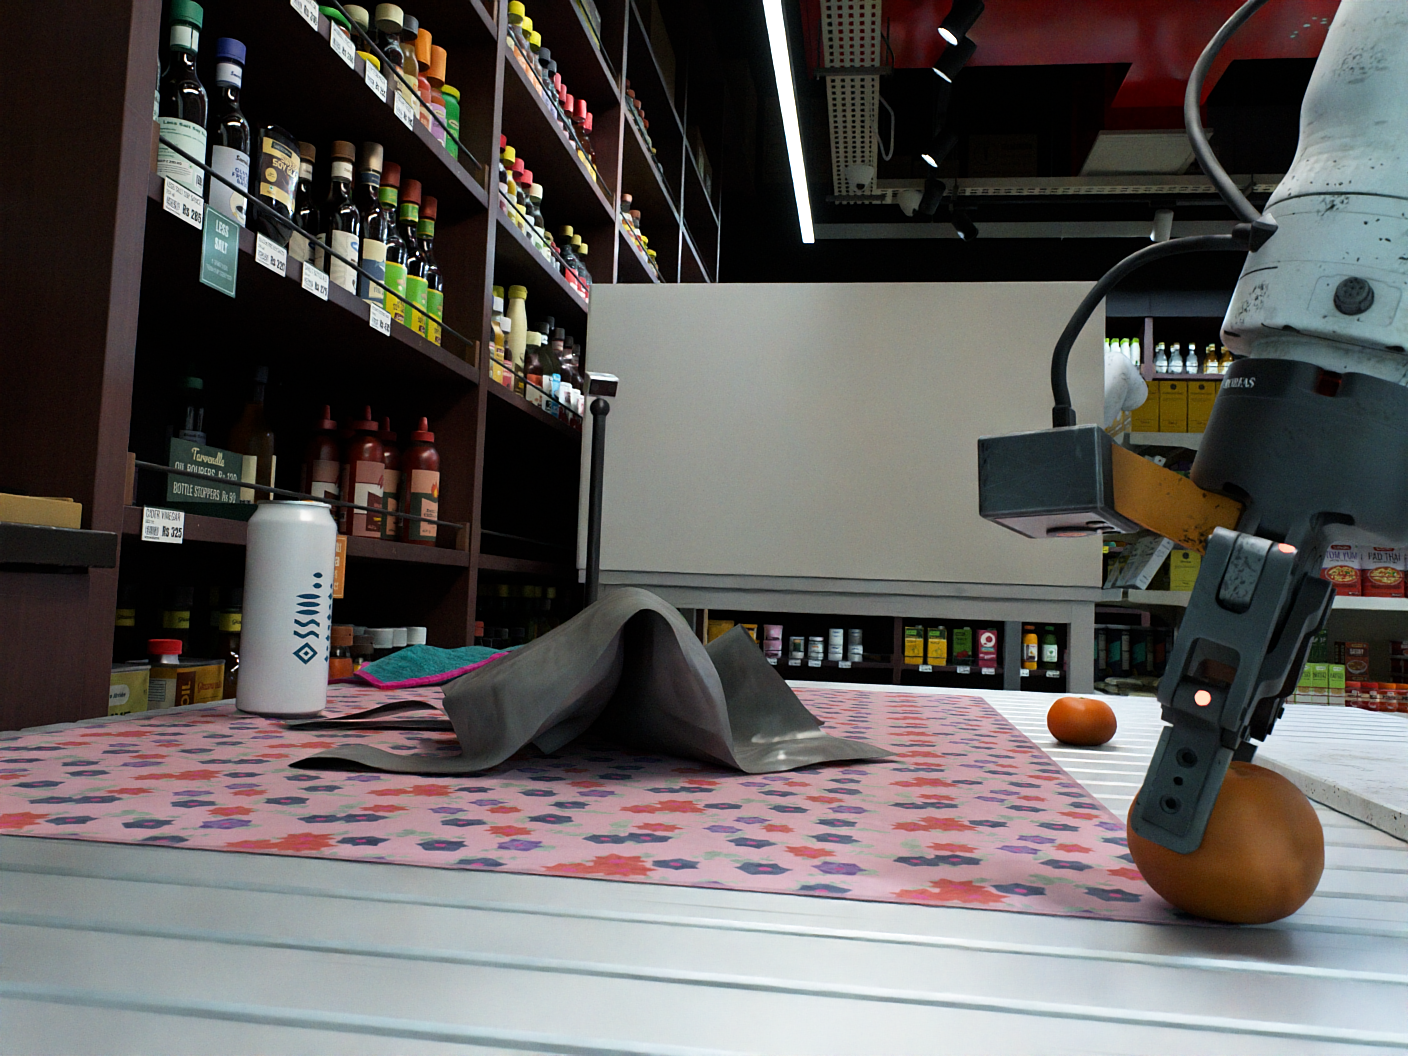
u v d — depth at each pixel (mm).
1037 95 6282
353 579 1900
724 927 368
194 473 1119
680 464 2228
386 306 1656
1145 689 3852
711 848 472
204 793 551
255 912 358
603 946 337
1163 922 385
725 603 2209
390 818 508
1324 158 385
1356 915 406
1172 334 6155
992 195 5134
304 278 1301
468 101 1939
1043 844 505
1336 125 385
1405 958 356
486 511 2844
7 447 974
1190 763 370
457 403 1899
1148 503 417
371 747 676
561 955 327
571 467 2823
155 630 1699
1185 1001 308
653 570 2219
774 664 6321
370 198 1609
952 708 1178
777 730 809
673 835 495
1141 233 5200
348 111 1544
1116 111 4619
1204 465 400
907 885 422
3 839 444
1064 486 415
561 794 585
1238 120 5206
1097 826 553
